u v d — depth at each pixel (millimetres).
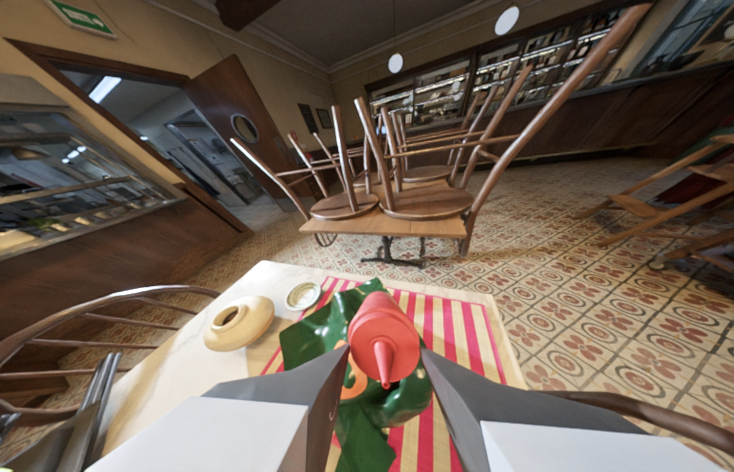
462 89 3282
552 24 2454
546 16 2525
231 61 1324
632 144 2078
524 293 890
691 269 835
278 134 1749
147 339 1099
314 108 3382
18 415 273
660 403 514
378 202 774
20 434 766
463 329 258
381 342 90
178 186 1554
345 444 174
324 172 3942
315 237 935
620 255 977
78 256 1130
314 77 3298
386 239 991
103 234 1213
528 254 1112
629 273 876
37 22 952
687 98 1750
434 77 3263
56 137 1105
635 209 926
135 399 263
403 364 88
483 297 299
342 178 1150
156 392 266
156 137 2906
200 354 307
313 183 2880
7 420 264
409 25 2806
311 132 3313
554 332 718
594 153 2304
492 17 2650
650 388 542
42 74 976
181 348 326
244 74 1376
